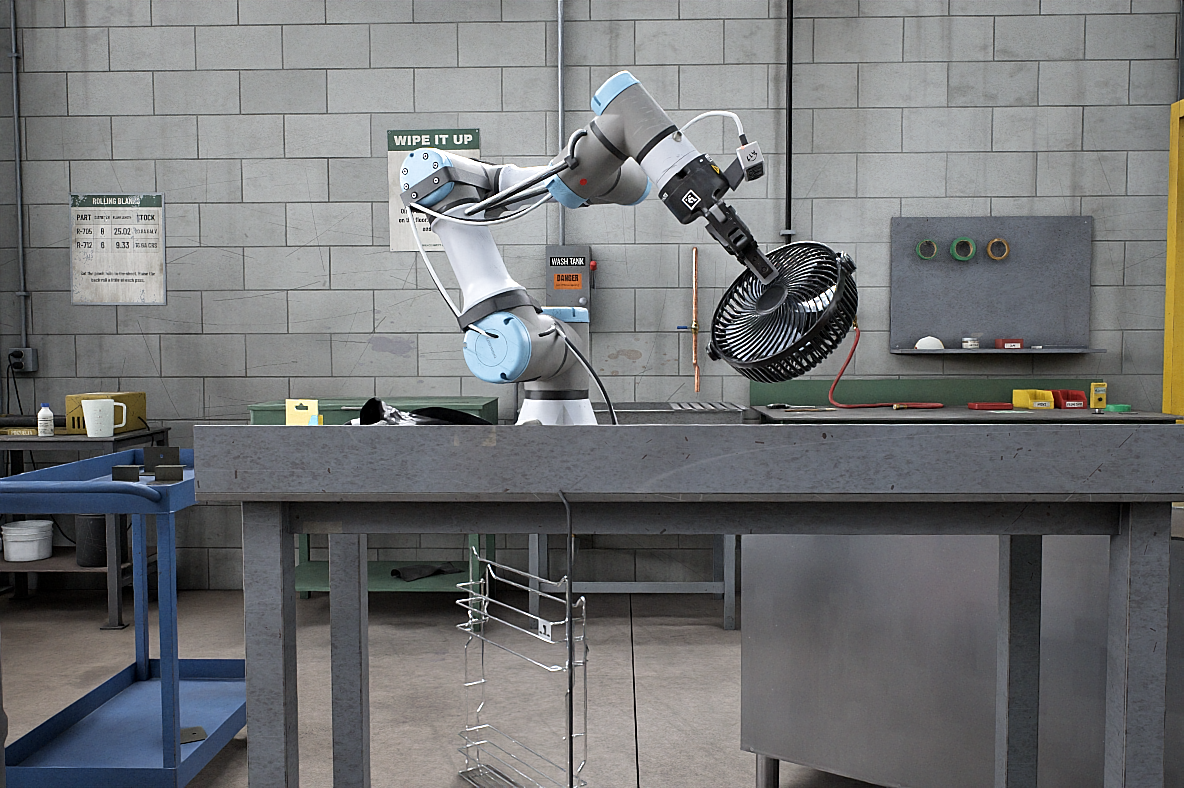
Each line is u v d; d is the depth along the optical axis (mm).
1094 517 1249
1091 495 1186
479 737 3068
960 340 4720
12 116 4807
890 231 4721
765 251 4742
